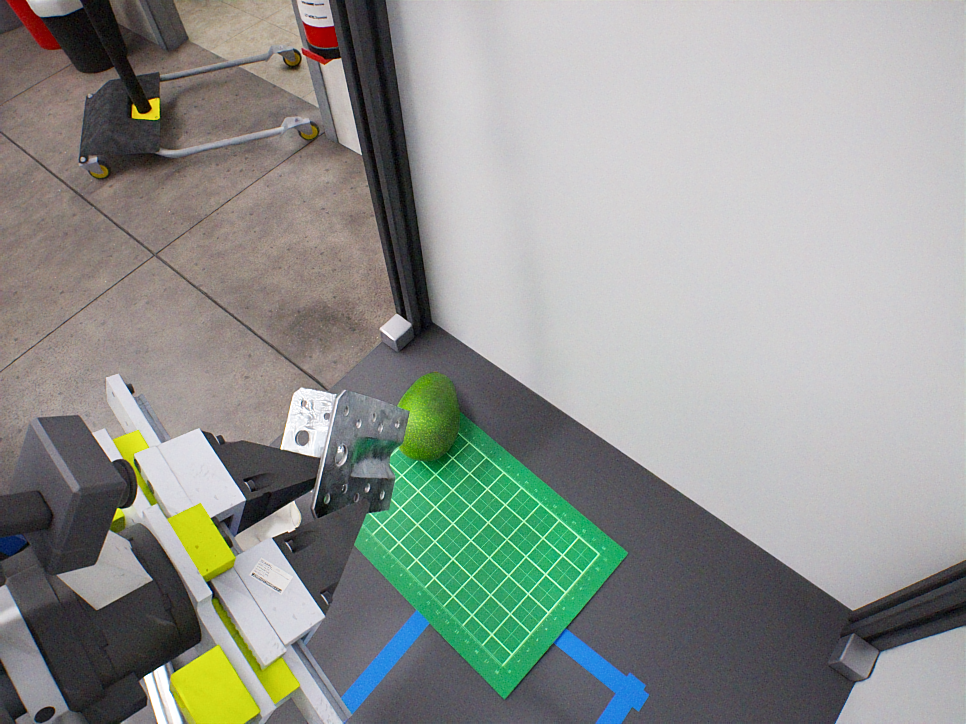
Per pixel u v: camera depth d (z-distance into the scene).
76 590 0.204
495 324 0.673
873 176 0.303
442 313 0.741
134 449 0.279
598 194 0.440
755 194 0.356
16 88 2.548
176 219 2.086
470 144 0.496
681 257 0.428
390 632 0.585
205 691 0.222
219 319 1.855
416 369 0.741
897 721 0.440
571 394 0.666
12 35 2.789
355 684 0.561
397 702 0.553
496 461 0.673
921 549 0.461
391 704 0.552
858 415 0.416
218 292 1.910
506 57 0.409
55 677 0.206
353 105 0.512
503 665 0.565
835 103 0.291
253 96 2.446
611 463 0.672
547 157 0.449
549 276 0.547
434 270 0.681
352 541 0.302
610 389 0.607
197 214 2.096
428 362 0.746
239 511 0.283
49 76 2.585
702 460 0.583
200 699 0.220
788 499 0.533
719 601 0.593
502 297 0.625
